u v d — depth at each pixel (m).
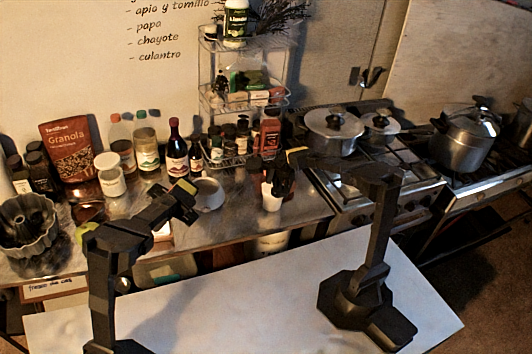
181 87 1.253
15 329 1.143
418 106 1.806
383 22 1.414
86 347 0.627
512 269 2.162
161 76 1.192
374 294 0.894
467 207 1.612
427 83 1.706
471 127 1.431
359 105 1.563
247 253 1.502
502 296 1.987
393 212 0.757
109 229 0.627
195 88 1.277
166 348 0.809
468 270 2.154
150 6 0.998
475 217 2.530
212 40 1.073
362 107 1.578
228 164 1.418
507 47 1.731
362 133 1.373
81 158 1.193
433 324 0.908
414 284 1.014
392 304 0.949
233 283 0.980
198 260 1.553
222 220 1.199
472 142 1.453
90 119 1.195
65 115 1.142
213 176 1.359
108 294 0.577
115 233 0.617
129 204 1.213
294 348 0.843
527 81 2.056
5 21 0.813
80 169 1.215
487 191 1.593
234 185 1.331
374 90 1.685
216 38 1.079
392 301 0.957
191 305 0.914
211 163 1.414
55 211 1.030
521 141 1.816
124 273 1.457
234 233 1.161
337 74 1.548
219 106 1.163
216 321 0.886
